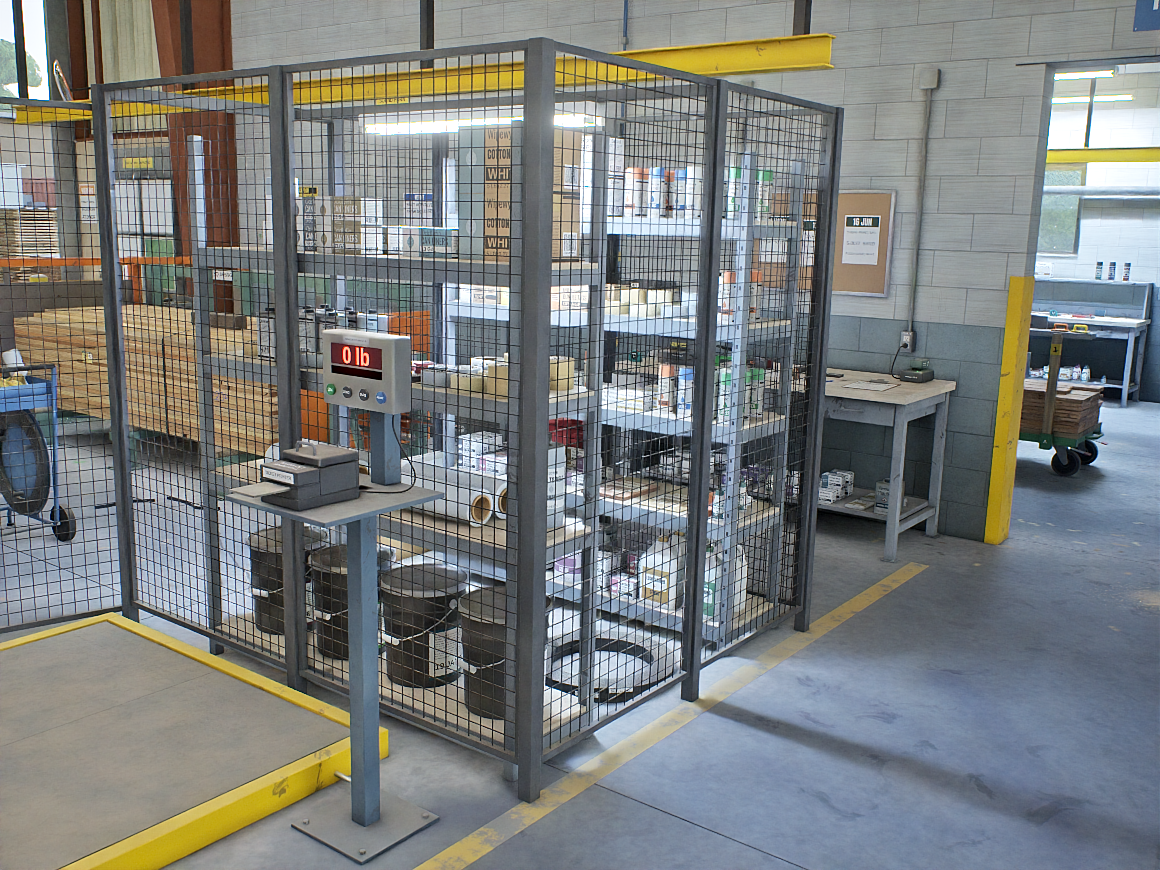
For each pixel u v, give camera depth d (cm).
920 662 443.6
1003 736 380.1
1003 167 584.2
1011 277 589.2
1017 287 588.0
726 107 363.3
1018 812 330.3
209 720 357.4
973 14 582.7
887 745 371.3
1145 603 522.2
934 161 605.9
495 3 777.8
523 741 325.9
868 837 314.6
